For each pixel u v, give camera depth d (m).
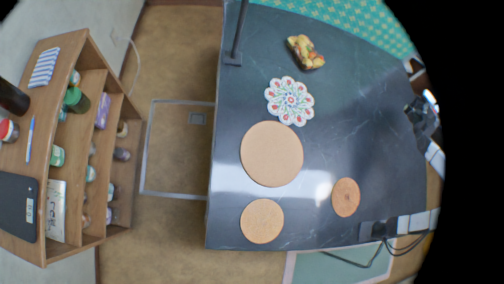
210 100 1.406
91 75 0.735
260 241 0.585
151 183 1.319
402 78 0.706
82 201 0.667
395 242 1.225
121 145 1.286
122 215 1.219
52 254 0.483
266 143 0.628
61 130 0.699
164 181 1.321
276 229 0.590
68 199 0.659
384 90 0.685
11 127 0.420
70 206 0.655
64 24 0.643
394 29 0.555
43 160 0.448
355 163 0.629
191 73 1.439
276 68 0.681
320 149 0.636
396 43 0.634
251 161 0.619
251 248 0.589
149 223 1.280
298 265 1.226
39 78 0.476
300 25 0.724
